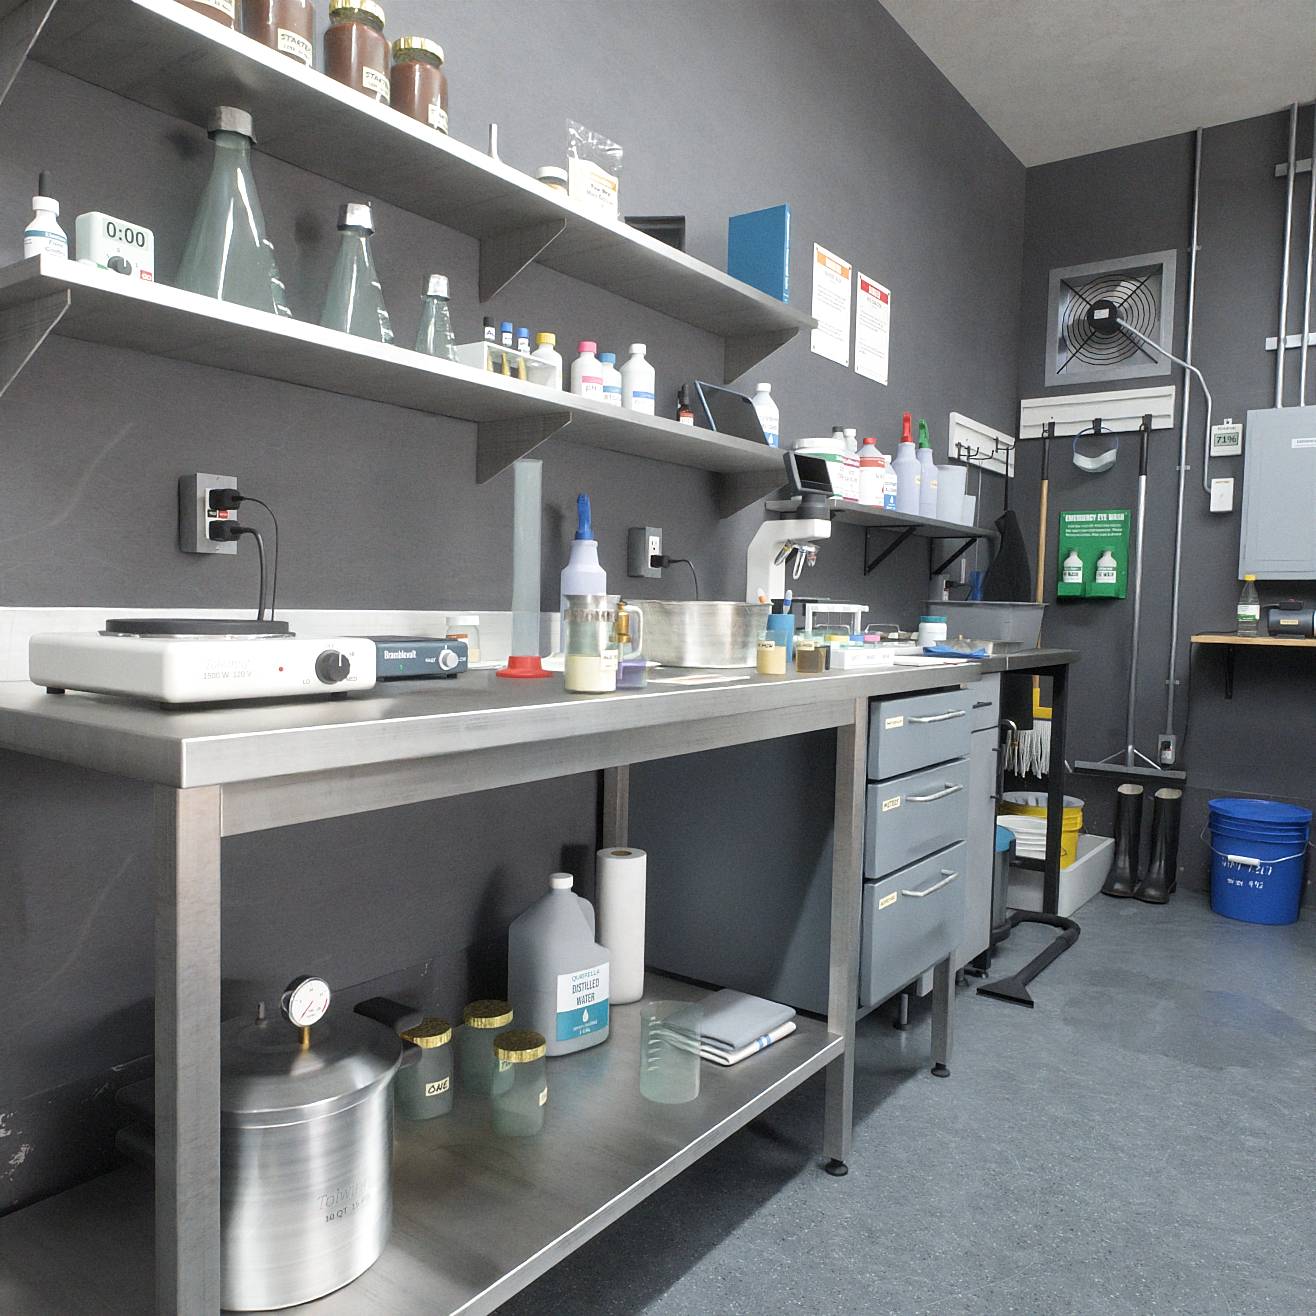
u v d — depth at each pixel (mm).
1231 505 3762
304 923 1634
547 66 1972
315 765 906
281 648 1067
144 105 1371
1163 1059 2411
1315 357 3640
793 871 1962
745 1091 1644
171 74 1287
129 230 1199
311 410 1597
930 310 3494
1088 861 3686
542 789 2064
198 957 855
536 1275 1223
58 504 1310
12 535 1270
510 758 1143
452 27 1782
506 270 1820
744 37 2507
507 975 2004
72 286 1090
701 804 2081
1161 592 3952
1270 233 3709
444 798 1857
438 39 1759
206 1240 874
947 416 3663
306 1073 1135
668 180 2293
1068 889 3503
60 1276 1163
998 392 4072
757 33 2552
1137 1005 2739
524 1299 1532
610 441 2061
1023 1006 2714
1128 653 4027
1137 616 3935
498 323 1903
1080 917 3517
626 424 1859
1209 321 3830
